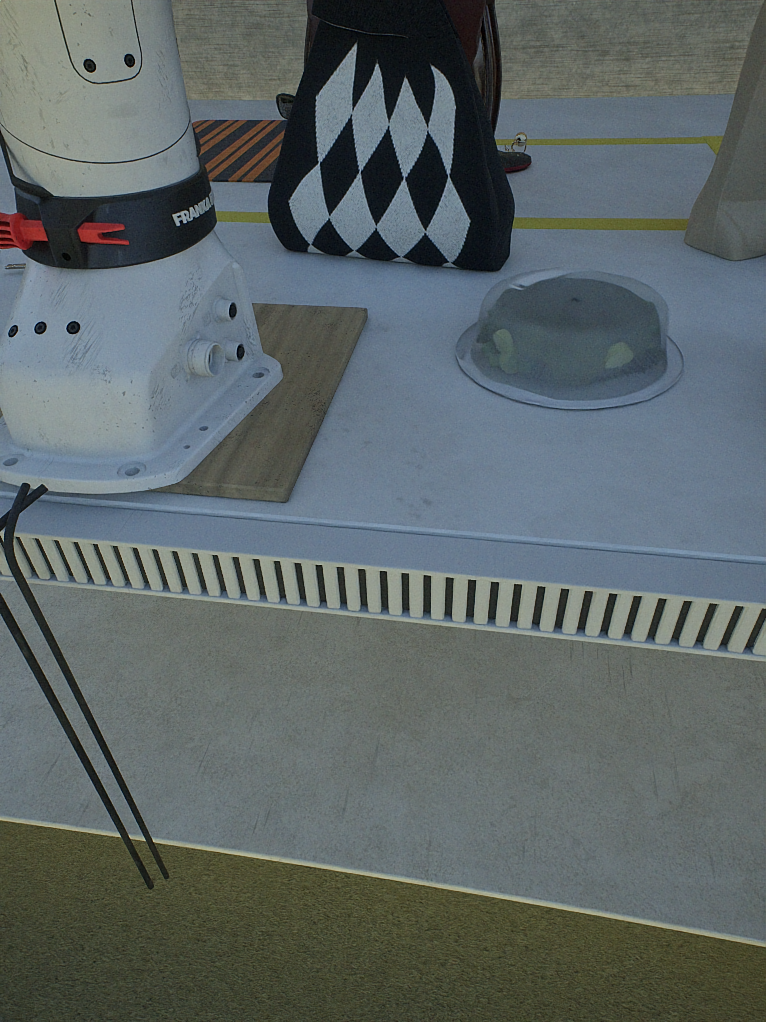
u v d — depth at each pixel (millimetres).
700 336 586
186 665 1080
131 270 429
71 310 421
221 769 943
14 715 1022
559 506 421
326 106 683
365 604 418
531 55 1501
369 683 1042
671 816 877
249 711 1012
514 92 1545
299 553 400
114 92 388
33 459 441
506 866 836
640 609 380
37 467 434
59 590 1215
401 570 389
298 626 1133
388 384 542
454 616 407
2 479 439
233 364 511
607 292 554
